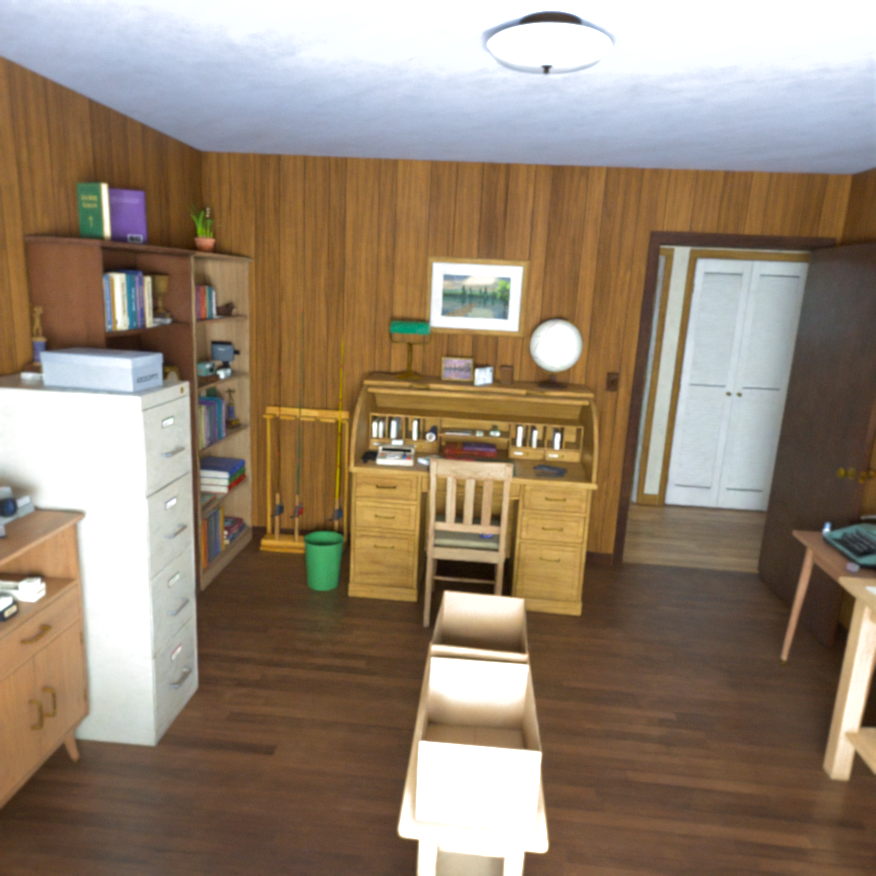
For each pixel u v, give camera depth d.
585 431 3.859
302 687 2.956
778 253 5.269
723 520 5.464
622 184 3.950
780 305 5.380
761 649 3.480
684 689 3.090
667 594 4.059
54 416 2.298
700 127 2.938
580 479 3.615
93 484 2.341
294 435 4.448
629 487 4.320
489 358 4.232
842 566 2.817
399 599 3.805
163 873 2.021
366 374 4.319
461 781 1.639
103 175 3.110
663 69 2.209
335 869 2.061
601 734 2.746
